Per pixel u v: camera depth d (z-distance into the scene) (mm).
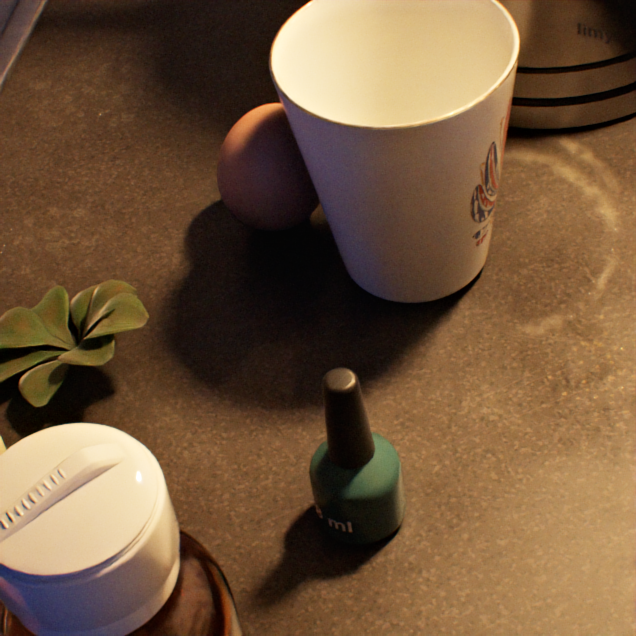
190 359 593
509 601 505
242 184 602
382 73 593
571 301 590
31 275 634
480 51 571
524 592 507
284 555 527
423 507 534
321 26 572
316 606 512
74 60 728
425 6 575
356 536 520
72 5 758
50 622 376
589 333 578
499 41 557
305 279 614
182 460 560
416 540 525
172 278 623
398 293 589
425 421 559
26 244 647
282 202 604
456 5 569
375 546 526
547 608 502
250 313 605
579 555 514
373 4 577
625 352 570
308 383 578
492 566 515
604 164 638
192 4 747
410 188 539
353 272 596
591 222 617
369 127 515
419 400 566
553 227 617
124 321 574
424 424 558
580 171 637
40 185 671
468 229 569
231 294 613
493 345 580
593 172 636
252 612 514
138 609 384
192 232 640
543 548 517
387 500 512
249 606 515
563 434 548
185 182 661
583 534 519
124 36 736
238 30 729
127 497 373
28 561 366
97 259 636
